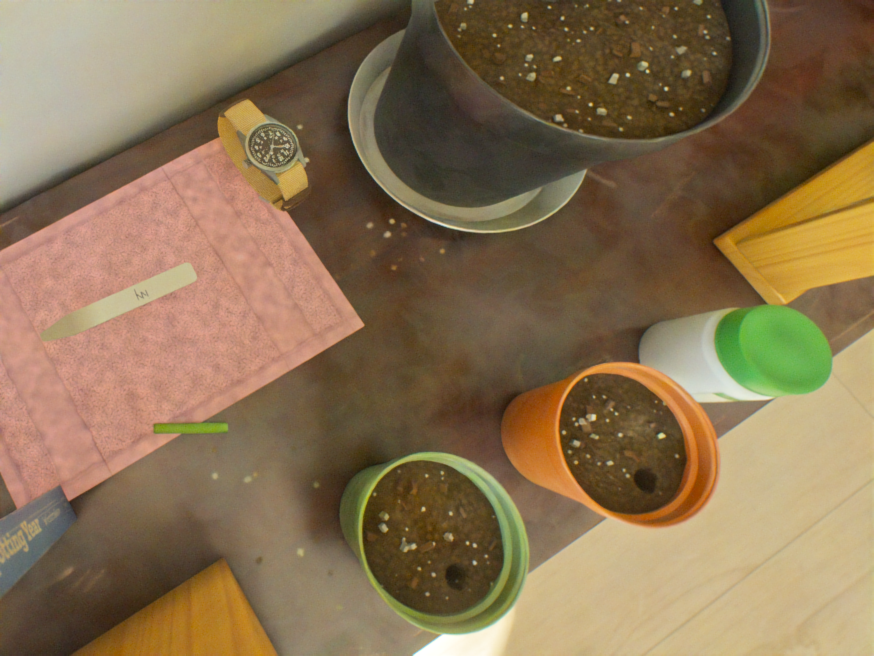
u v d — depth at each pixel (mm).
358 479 365
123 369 403
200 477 387
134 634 325
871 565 1184
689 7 329
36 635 361
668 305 422
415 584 314
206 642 259
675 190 448
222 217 435
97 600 366
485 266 430
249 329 411
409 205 432
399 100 387
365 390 404
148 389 399
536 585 1172
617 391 345
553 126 286
